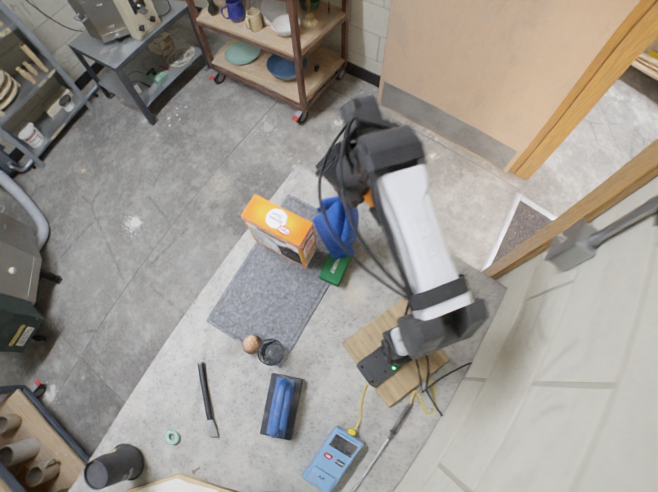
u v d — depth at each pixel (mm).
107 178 2007
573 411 364
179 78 2277
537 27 1154
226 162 2028
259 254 935
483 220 1899
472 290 904
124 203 1945
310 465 733
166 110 2177
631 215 431
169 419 790
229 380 829
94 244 1857
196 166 2022
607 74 1151
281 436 757
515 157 1832
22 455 1197
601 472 266
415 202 423
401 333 502
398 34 1602
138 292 1764
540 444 384
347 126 462
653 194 425
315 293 900
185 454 760
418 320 423
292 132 2095
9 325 1275
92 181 2003
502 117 1662
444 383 825
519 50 1293
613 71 1124
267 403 789
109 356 1642
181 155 2051
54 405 1532
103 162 2050
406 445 774
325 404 811
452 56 1535
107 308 1731
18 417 1308
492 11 1216
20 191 1853
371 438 782
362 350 841
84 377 1596
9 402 1352
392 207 429
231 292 900
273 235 781
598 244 521
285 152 2047
